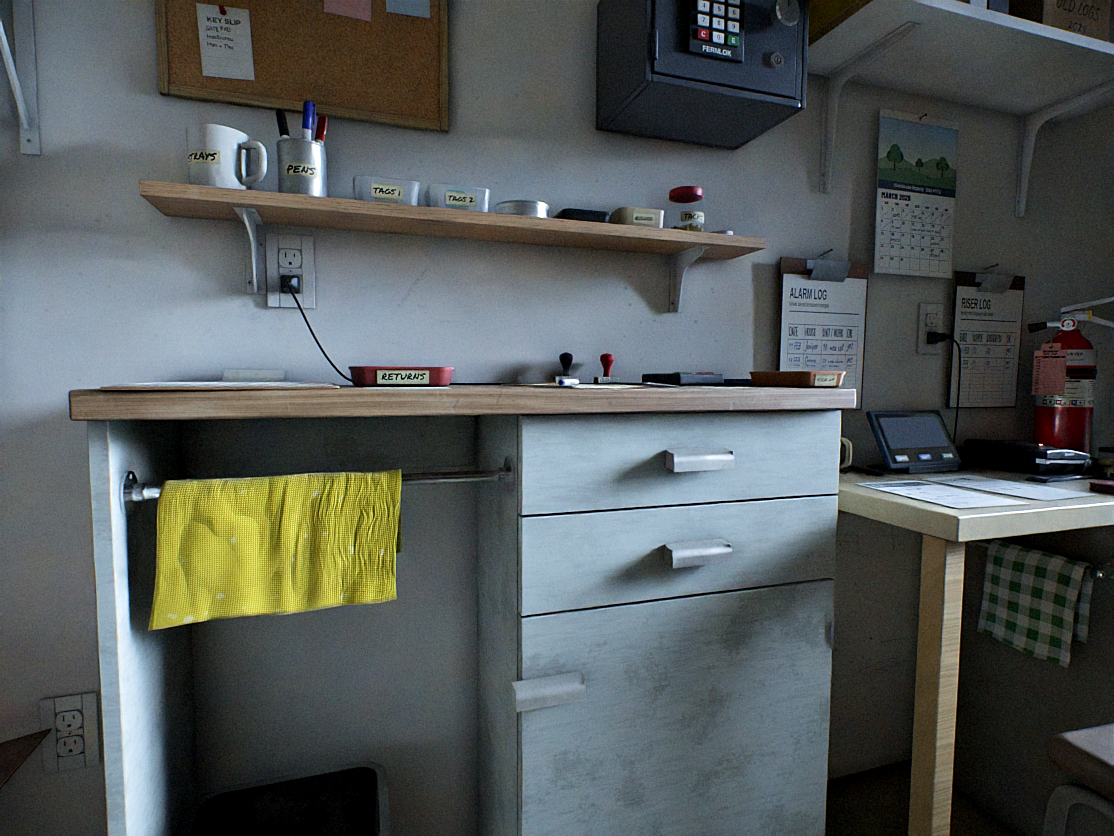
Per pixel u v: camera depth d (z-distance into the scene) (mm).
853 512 1040
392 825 1076
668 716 882
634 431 833
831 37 1114
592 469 817
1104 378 1601
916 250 1341
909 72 1239
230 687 976
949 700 907
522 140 1065
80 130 862
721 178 1196
